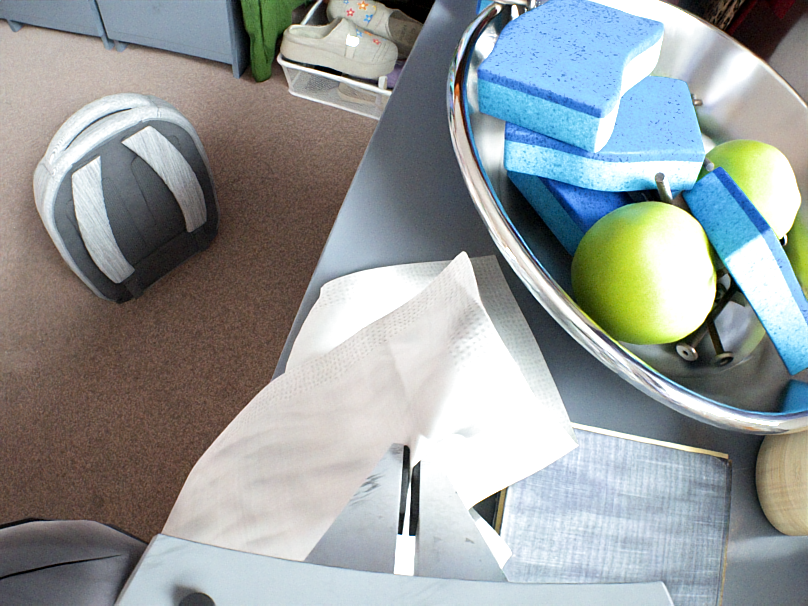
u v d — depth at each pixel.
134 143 0.671
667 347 0.278
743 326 0.294
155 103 0.698
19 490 0.783
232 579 0.078
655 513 0.223
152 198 0.799
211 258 1.039
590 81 0.213
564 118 0.219
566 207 0.263
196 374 0.941
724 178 0.226
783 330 0.222
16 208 1.001
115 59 1.218
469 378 0.149
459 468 0.185
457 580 0.084
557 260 0.287
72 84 1.164
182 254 0.992
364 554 0.115
